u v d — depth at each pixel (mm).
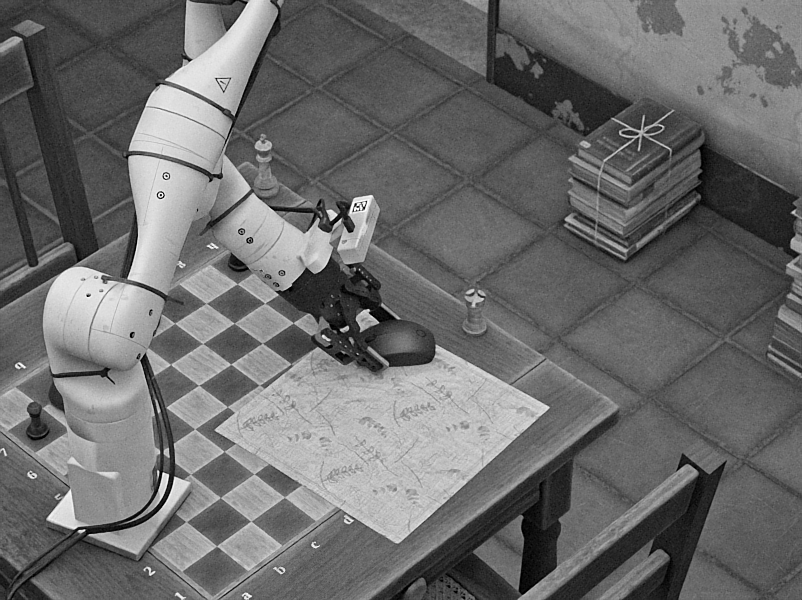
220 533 2612
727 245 4103
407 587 2634
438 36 4572
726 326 3947
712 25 3944
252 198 2701
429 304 2893
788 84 3881
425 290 2912
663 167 4001
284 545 2598
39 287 2920
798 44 3819
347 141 4328
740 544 3584
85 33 4583
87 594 2548
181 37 4573
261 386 2787
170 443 2457
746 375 3859
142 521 2505
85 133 4348
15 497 2655
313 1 4662
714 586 3521
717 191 4135
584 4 4156
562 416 2746
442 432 2726
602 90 4228
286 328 2862
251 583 2557
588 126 4308
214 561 2581
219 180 2683
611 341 3921
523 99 4410
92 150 4311
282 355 2826
